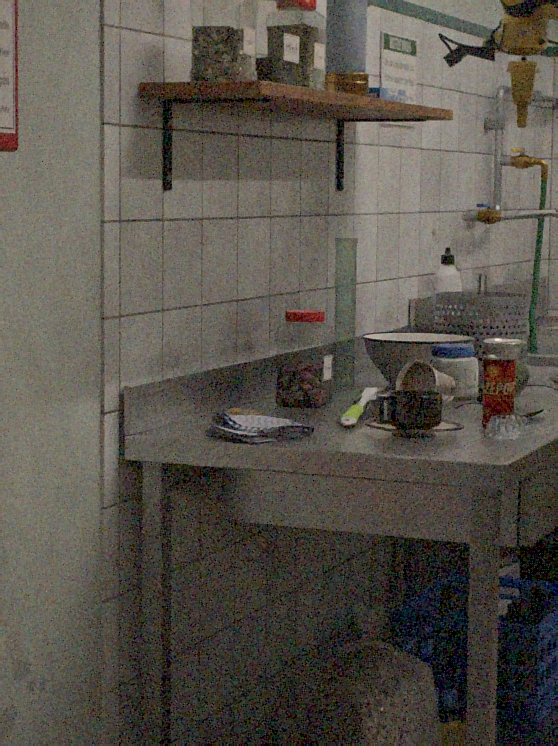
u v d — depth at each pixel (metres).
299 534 3.473
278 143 3.271
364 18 3.312
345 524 2.803
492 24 4.578
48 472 2.551
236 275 3.123
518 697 3.577
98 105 2.633
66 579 2.617
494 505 2.530
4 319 2.417
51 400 2.548
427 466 2.541
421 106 3.375
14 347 2.445
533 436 2.776
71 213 2.574
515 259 4.891
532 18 3.244
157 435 2.742
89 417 2.658
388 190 3.863
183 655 2.999
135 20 2.717
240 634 3.224
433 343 3.382
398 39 3.855
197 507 3.021
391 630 4.041
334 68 3.312
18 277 2.446
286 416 2.986
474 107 4.444
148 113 2.774
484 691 2.562
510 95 4.754
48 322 2.529
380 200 3.817
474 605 2.555
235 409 3.030
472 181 4.461
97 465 2.689
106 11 2.629
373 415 3.012
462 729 3.326
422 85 4.046
